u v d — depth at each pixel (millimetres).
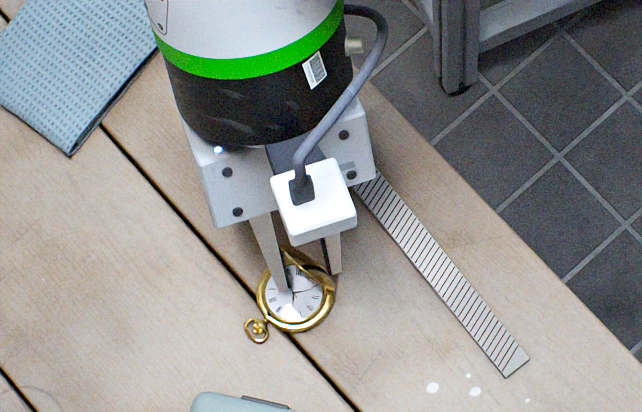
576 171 1962
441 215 1056
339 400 1025
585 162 1964
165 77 1090
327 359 1033
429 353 1031
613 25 2012
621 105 1982
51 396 1032
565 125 1978
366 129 924
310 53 844
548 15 1878
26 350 1041
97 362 1037
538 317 1035
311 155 860
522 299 1039
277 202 846
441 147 1975
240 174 916
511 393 1022
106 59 1083
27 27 1091
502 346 1025
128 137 1079
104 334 1042
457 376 1026
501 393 1022
